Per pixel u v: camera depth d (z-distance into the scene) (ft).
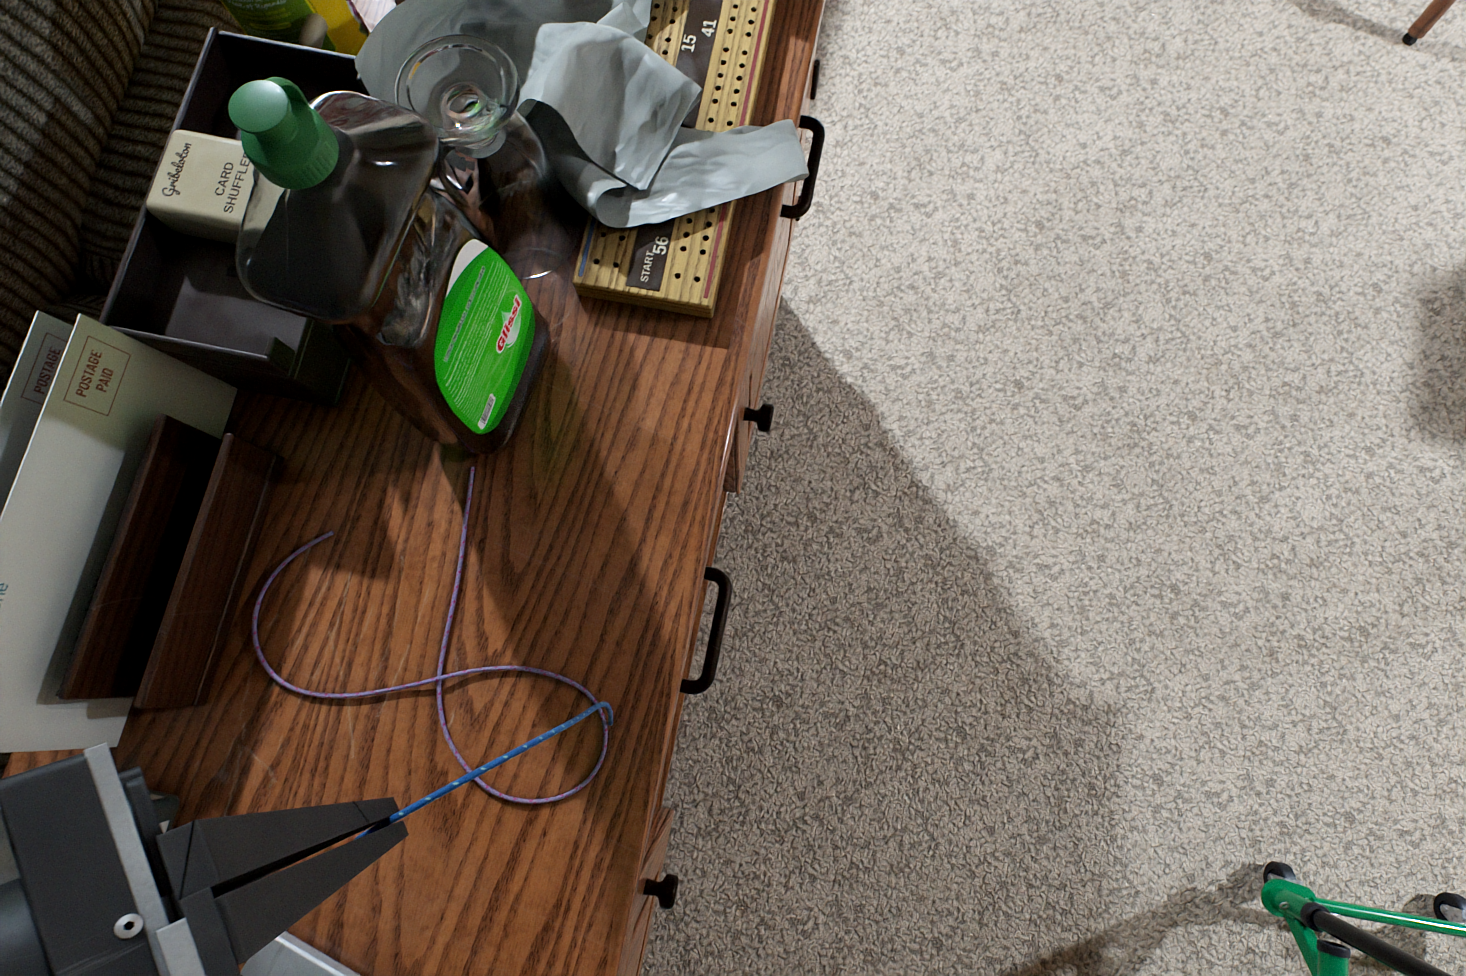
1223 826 3.905
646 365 1.803
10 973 0.616
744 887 3.815
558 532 1.728
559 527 1.730
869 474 4.206
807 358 4.321
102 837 0.674
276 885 0.768
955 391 4.300
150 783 1.618
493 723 1.651
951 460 4.228
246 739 1.637
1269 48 4.734
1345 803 3.935
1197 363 4.354
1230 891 3.849
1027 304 4.402
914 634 4.053
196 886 0.698
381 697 1.657
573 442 1.766
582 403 1.783
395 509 1.731
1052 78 4.671
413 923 1.577
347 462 1.749
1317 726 4.002
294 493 1.734
